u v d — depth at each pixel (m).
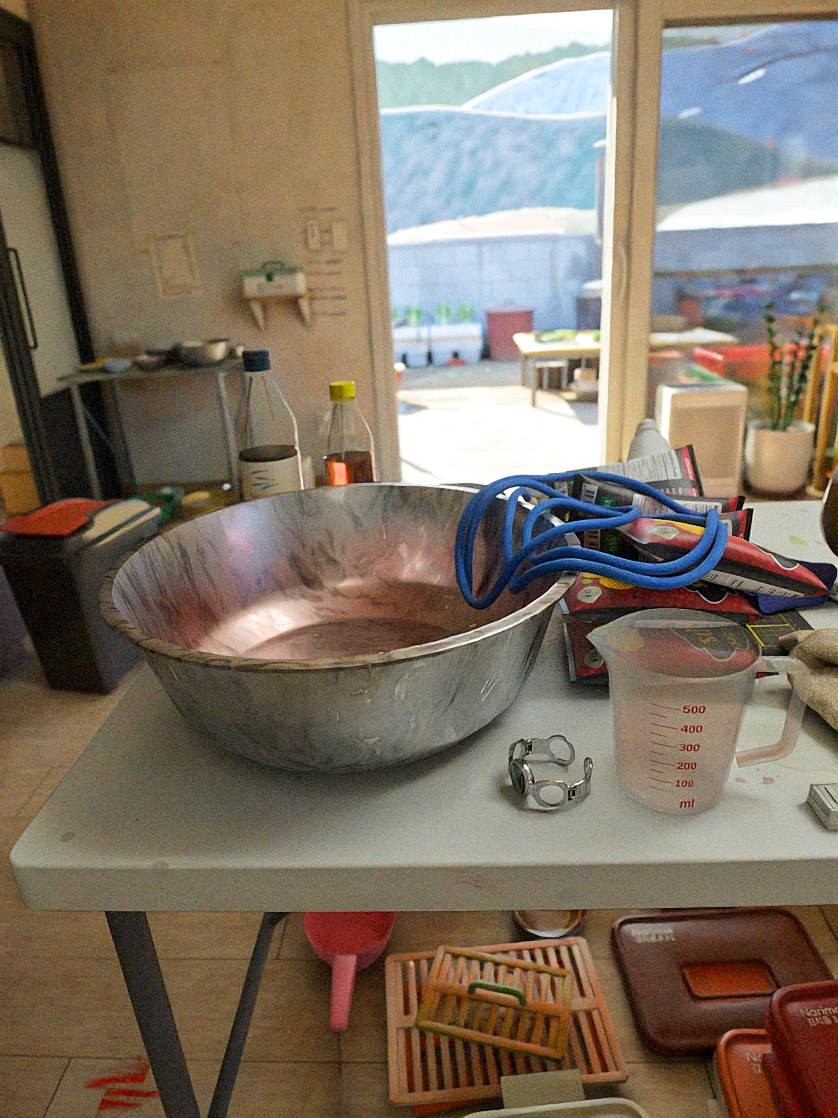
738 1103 0.859
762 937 1.246
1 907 1.420
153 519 2.237
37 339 3.187
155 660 0.540
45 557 1.927
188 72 3.180
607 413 3.713
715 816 0.512
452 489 0.796
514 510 0.725
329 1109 1.048
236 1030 0.840
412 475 4.037
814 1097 0.732
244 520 0.789
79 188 3.369
